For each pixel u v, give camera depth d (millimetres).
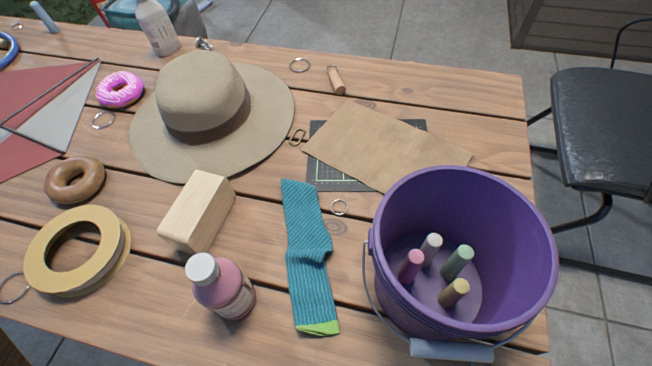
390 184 590
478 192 416
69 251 560
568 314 1145
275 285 515
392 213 431
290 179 619
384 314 494
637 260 1234
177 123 612
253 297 485
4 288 530
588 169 909
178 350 468
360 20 2181
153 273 532
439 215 483
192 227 494
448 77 752
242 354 461
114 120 728
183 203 518
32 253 525
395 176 599
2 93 797
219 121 620
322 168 626
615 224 1316
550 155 1515
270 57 824
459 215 467
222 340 472
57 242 571
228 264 422
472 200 432
